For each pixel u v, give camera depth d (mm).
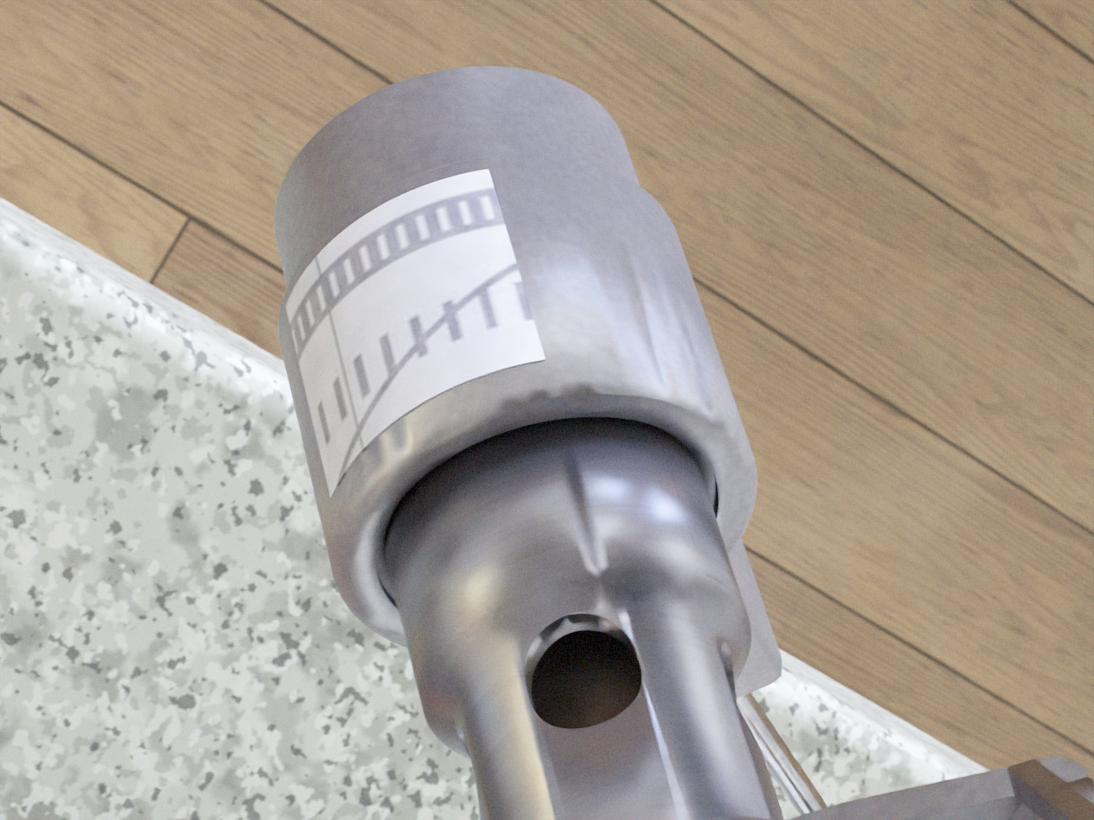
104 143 1242
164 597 315
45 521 308
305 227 125
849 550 1422
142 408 309
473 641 112
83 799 317
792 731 348
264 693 322
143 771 319
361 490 116
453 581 113
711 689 111
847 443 1408
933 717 1463
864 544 1425
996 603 1460
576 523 113
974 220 1404
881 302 1396
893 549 1431
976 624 1459
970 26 1379
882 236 1388
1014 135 1401
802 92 1355
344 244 121
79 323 305
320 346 120
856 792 353
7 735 313
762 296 1372
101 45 1232
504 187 120
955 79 1382
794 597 1417
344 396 118
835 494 1412
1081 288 1435
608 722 108
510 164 121
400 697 328
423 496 116
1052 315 1433
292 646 322
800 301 1380
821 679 373
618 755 108
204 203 1264
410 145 123
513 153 122
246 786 324
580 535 112
